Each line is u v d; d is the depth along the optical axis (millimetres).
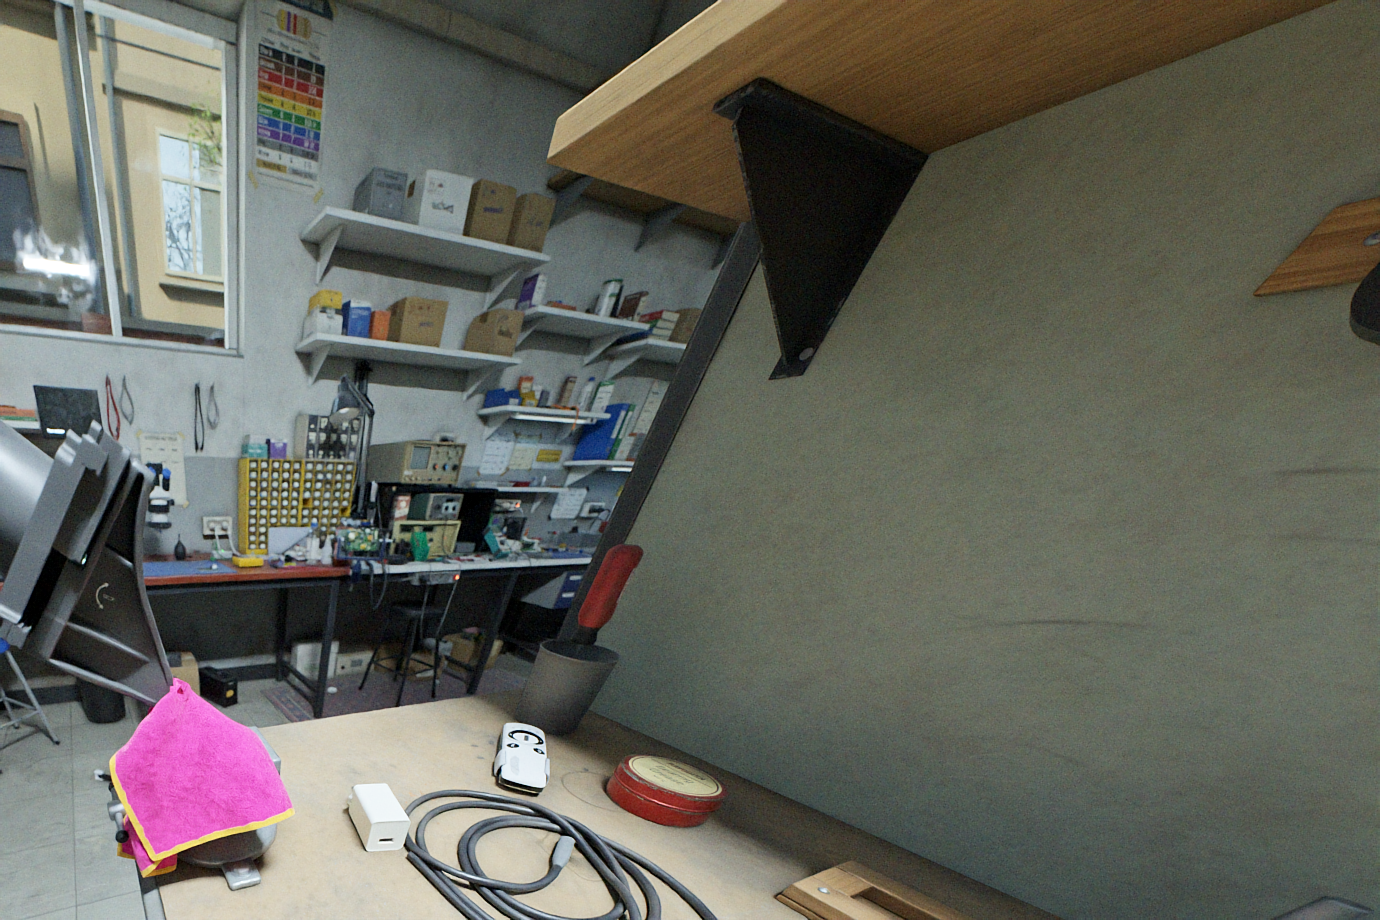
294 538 2304
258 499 2162
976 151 293
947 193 305
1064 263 275
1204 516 253
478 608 3190
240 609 2605
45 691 2504
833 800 406
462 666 2781
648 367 2578
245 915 304
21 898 1374
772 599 419
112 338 1844
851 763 392
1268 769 250
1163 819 278
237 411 2051
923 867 353
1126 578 275
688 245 2276
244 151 1616
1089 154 263
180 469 2104
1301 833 246
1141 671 276
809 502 387
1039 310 284
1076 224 269
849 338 352
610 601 458
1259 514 241
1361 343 216
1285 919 193
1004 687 319
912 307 325
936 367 320
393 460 2156
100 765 2019
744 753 458
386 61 1600
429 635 3184
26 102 3409
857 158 303
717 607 457
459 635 3151
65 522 177
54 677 2475
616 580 446
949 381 317
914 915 298
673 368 2632
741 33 229
